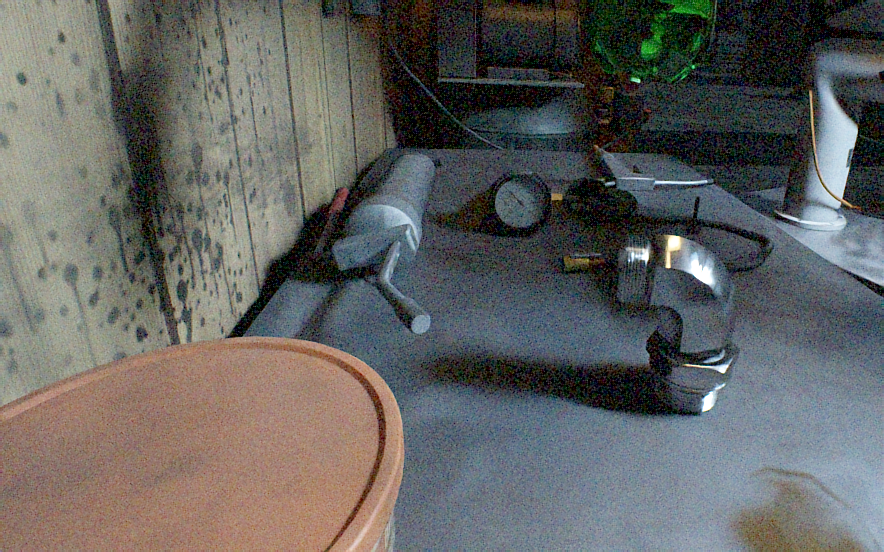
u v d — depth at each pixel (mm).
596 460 292
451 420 314
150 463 144
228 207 423
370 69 988
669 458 296
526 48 1081
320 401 174
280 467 147
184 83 357
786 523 258
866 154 6040
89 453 146
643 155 1061
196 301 374
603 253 571
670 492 274
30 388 231
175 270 348
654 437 311
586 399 341
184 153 358
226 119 419
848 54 807
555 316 438
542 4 1086
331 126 730
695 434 316
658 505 265
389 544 159
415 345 386
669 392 332
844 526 259
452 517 251
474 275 501
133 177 310
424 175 637
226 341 199
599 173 900
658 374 329
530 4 1079
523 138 1159
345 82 805
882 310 484
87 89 267
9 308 220
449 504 258
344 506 137
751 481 284
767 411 340
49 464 141
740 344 414
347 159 820
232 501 135
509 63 1116
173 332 348
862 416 340
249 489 139
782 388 364
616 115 1231
